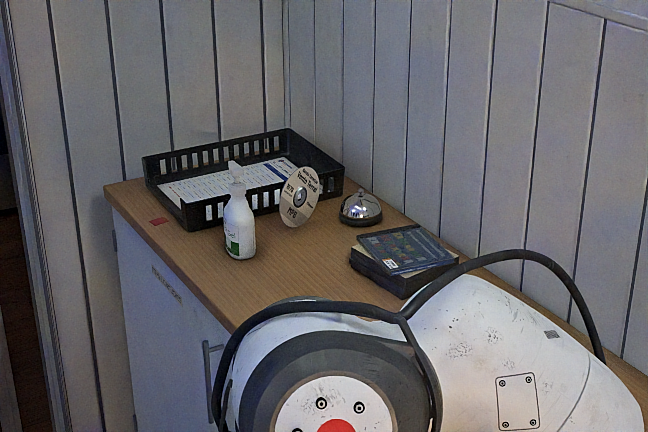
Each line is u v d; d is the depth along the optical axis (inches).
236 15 84.47
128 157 84.39
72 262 85.48
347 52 78.64
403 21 70.91
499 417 24.42
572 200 59.76
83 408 91.92
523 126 62.12
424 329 24.73
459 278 25.70
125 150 83.99
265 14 85.87
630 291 57.55
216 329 66.59
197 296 67.14
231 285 66.75
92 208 84.50
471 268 25.98
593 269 59.57
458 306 24.72
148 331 81.19
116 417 94.27
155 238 72.96
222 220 74.52
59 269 85.10
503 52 62.14
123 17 79.39
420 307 24.00
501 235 66.71
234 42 85.36
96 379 91.68
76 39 78.10
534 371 24.46
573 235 60.42
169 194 79.31
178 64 83.45
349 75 79.20
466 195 69.13
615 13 53.31
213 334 67.36
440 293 25.27
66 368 89.30
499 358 24.35
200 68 84.65
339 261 69.64
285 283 66.94
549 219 62.02
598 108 56.10
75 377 90.16
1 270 132.80
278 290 66.12
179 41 82.69
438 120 69.97
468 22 64.47
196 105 85.82
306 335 22.96
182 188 80.33
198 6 82.36
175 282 71.96
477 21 63.64
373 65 76.04
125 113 82.68
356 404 21.62
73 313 87.48
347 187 80.80
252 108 88.84
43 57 77.28
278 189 80.07
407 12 70.23
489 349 24.36
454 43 66.28
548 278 63.45
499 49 62.41
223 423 27.58
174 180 81.88
